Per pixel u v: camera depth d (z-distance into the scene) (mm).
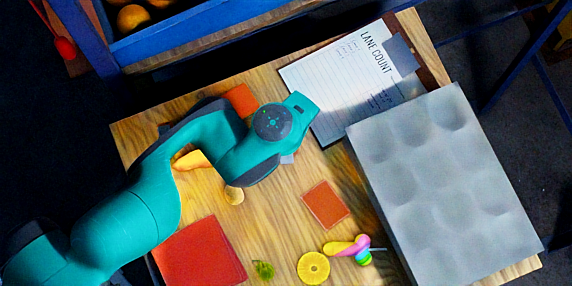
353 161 1753
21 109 2722
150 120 1832
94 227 1183
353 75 1852
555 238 2568
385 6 2095
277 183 1791
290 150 1492
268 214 1773
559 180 2645
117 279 2435
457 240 1638
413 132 1717
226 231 1764
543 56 2756
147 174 1283
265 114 1377
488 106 2643
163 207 1250
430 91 1841
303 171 1798
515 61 2330
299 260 1742
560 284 2557
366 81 1848
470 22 2792
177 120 1831
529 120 2699
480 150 1697
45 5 1750
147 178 1275
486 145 1687
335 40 1875
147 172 1286
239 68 2059
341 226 1765
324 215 1765
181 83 2044
